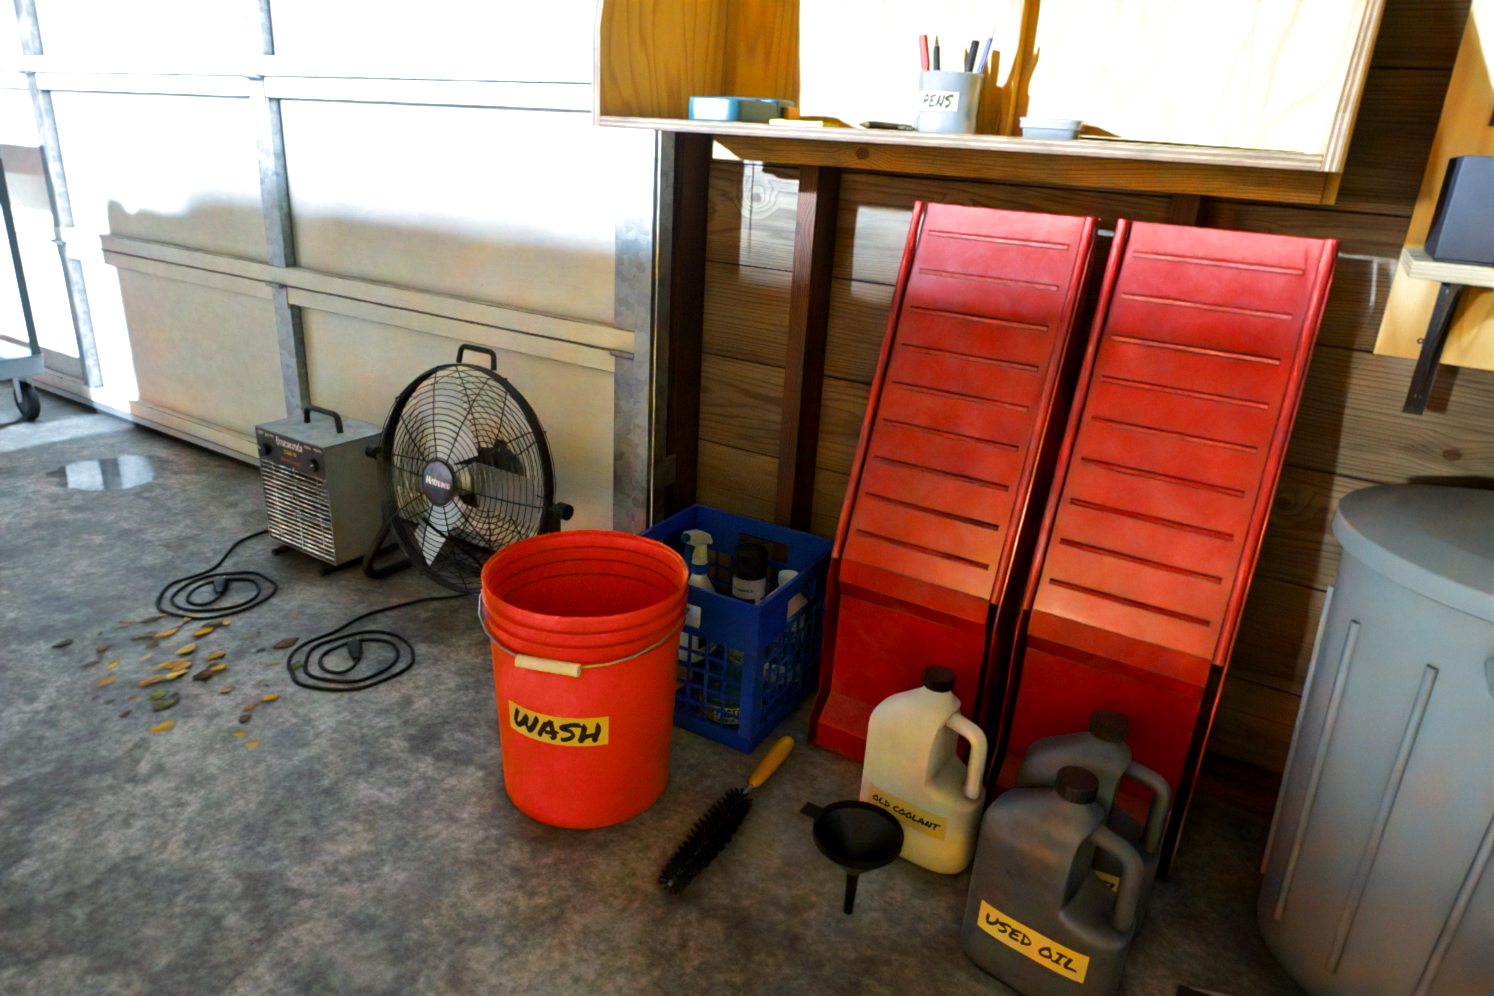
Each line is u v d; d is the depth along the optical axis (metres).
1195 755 1.618
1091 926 1.113
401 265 2.217
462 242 2.092
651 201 1.711
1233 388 1.296
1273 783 1.555
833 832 1.287
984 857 1.171
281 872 1.304
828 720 1.628
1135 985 1.204
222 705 1.662
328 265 2.358
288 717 1.641
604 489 2.073
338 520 2.112
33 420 3.073
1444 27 1.211
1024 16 1.356
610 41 1.390
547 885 1.311
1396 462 1.374
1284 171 1.236
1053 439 1.456
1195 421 1.317
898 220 1.669
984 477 1.444
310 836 1.373
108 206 2.829
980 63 1.342
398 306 2.216
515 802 1.455
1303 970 1.203
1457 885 1.032
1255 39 1.237
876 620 1.561
